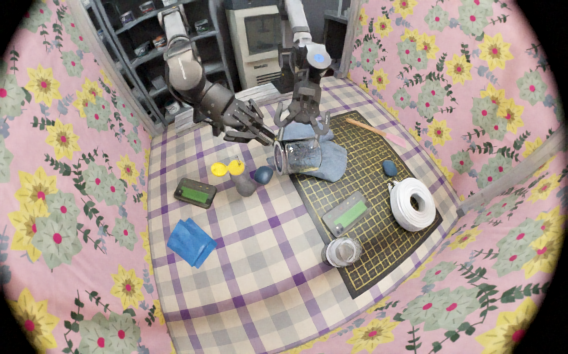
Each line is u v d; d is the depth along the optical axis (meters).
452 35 0.233
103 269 0.215
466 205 0.375
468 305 0.097
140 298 0.276
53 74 0.134
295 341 0.288
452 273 0.196
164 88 1.337
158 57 1.306
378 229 0.418
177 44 0.249
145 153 0.587
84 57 0.234
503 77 0.140
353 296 0.334
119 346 0.135
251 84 1.551
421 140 0.557
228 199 0.499
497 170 0.247
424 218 0.364
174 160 0.593
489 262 0.121
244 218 0.466
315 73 0.337
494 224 0.178
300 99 0.363
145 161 0.572
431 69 0.378
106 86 0.363
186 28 0.338
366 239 0.408
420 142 0.565
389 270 0.354
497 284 0.074
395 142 0.570
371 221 0.432
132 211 0.403
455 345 0.061
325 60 0.312
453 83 0.321
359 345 0.189
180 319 0.314
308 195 0.489
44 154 0.133
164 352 0.224
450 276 0.194
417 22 0.319
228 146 0.608
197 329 0.303
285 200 0.488
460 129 0.361
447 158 0.452
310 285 0.363
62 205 0.164
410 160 0.534
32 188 0.098
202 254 0.413
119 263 0.270
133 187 0.447
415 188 0.413
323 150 0.509
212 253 0.416
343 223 0.427
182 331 0.296
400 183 0.430
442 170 0.489
